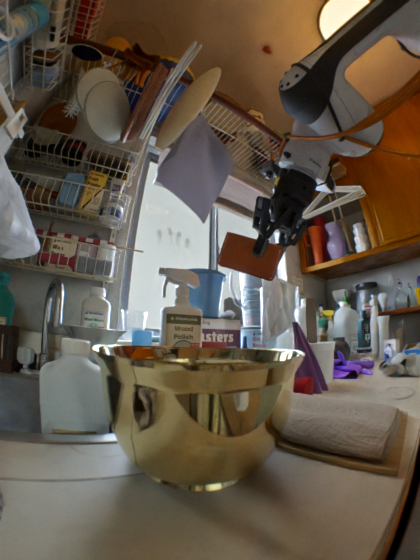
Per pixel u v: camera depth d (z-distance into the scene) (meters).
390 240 0.788
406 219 0.711
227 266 0.407
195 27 0.555
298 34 0.533
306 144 0.293
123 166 0.644
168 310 0.453
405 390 0.287
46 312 0.447
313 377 0.414
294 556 0.054
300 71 0.173
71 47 0.305
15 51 0.222
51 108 0.538
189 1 0.430
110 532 0.069
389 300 1.015
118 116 0.409
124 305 0.761
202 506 0.105
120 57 0.445
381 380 0.403
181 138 0.408
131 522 0.082
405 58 0.447
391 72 0.553
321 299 1.354
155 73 0.363
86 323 0.485
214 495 0.118
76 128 0.644
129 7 0.428
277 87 0.858
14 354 0.378
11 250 0.240
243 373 0.113
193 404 0.111
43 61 0.285
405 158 0.684
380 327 0.756
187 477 0.109
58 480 0.103
